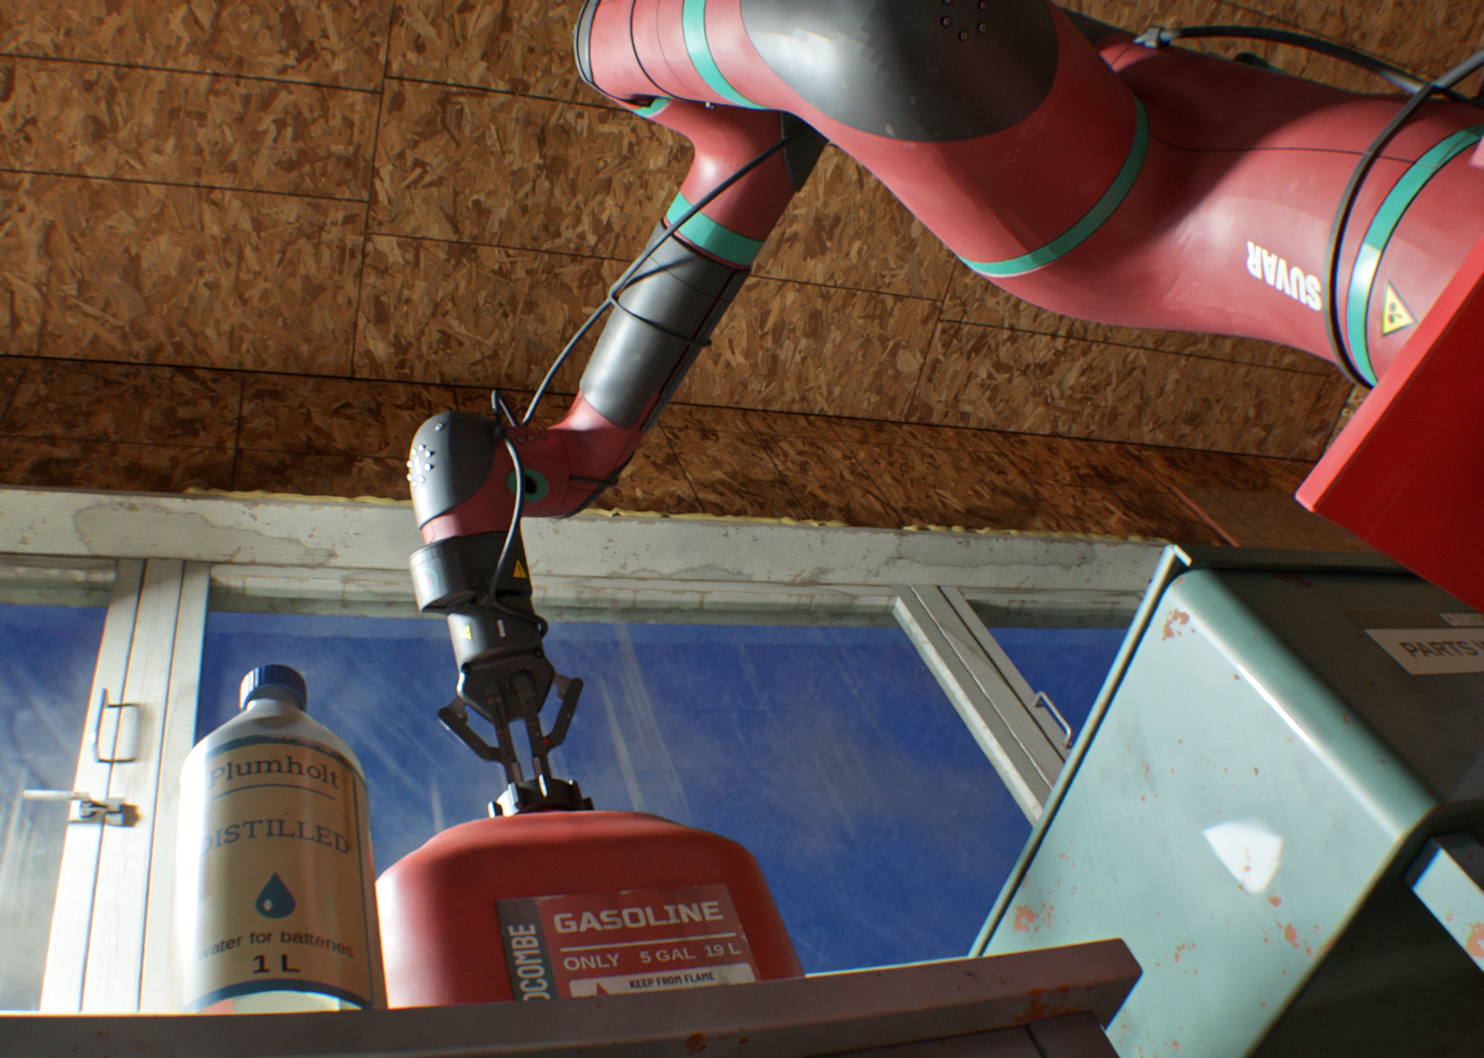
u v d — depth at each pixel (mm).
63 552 1843
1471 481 431
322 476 2022
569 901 673
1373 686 736
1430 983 766
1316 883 694
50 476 1829
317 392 2278
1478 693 761
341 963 433
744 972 652
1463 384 401
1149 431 3017
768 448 2506
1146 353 2882
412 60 2074
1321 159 518
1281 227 540
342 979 427
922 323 2662
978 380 2785
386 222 2217
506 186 2246
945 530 2353
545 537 2087
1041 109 587
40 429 1939
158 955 1269
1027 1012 482
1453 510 436
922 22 551
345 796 515
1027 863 979
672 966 647
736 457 2436
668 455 2377
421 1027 397
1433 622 841
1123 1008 852
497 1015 409
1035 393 2851
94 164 2001
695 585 2201
